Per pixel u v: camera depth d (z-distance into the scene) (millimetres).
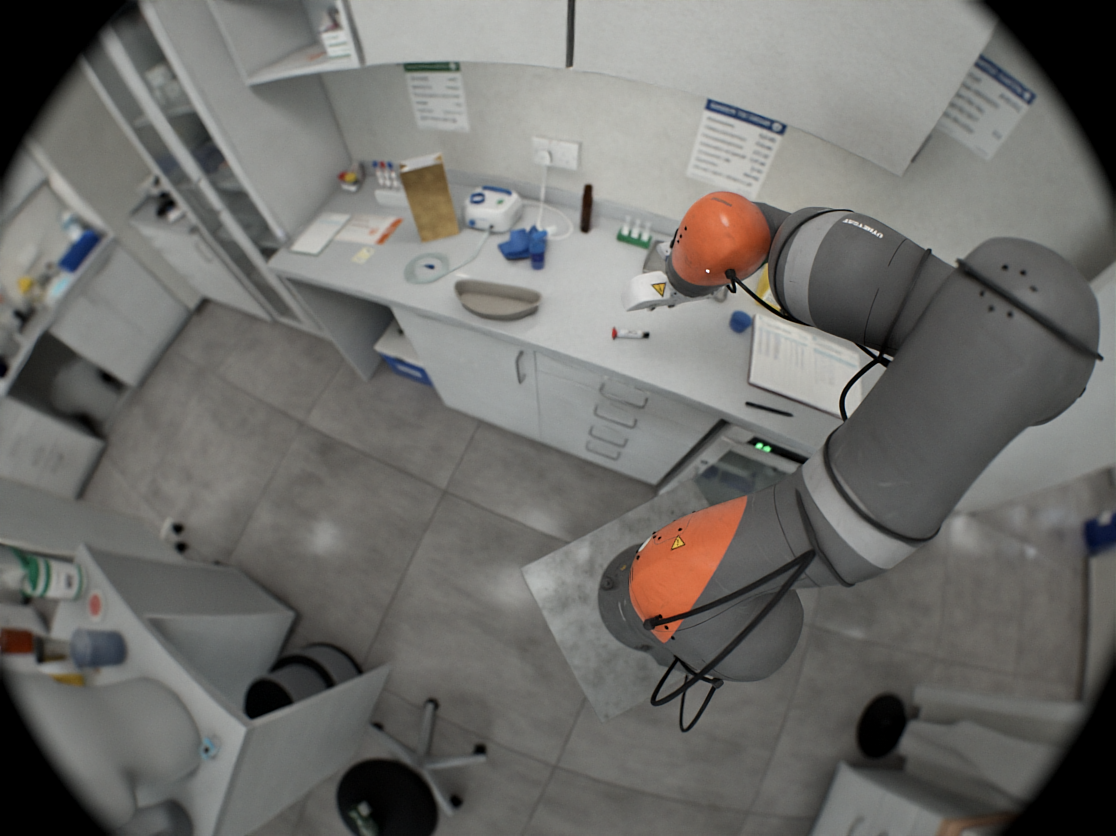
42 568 501
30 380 1294
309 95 923
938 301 183
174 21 405
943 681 1268
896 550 242
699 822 1115
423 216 1014
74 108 747
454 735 1284
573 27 481
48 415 1282
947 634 1369
